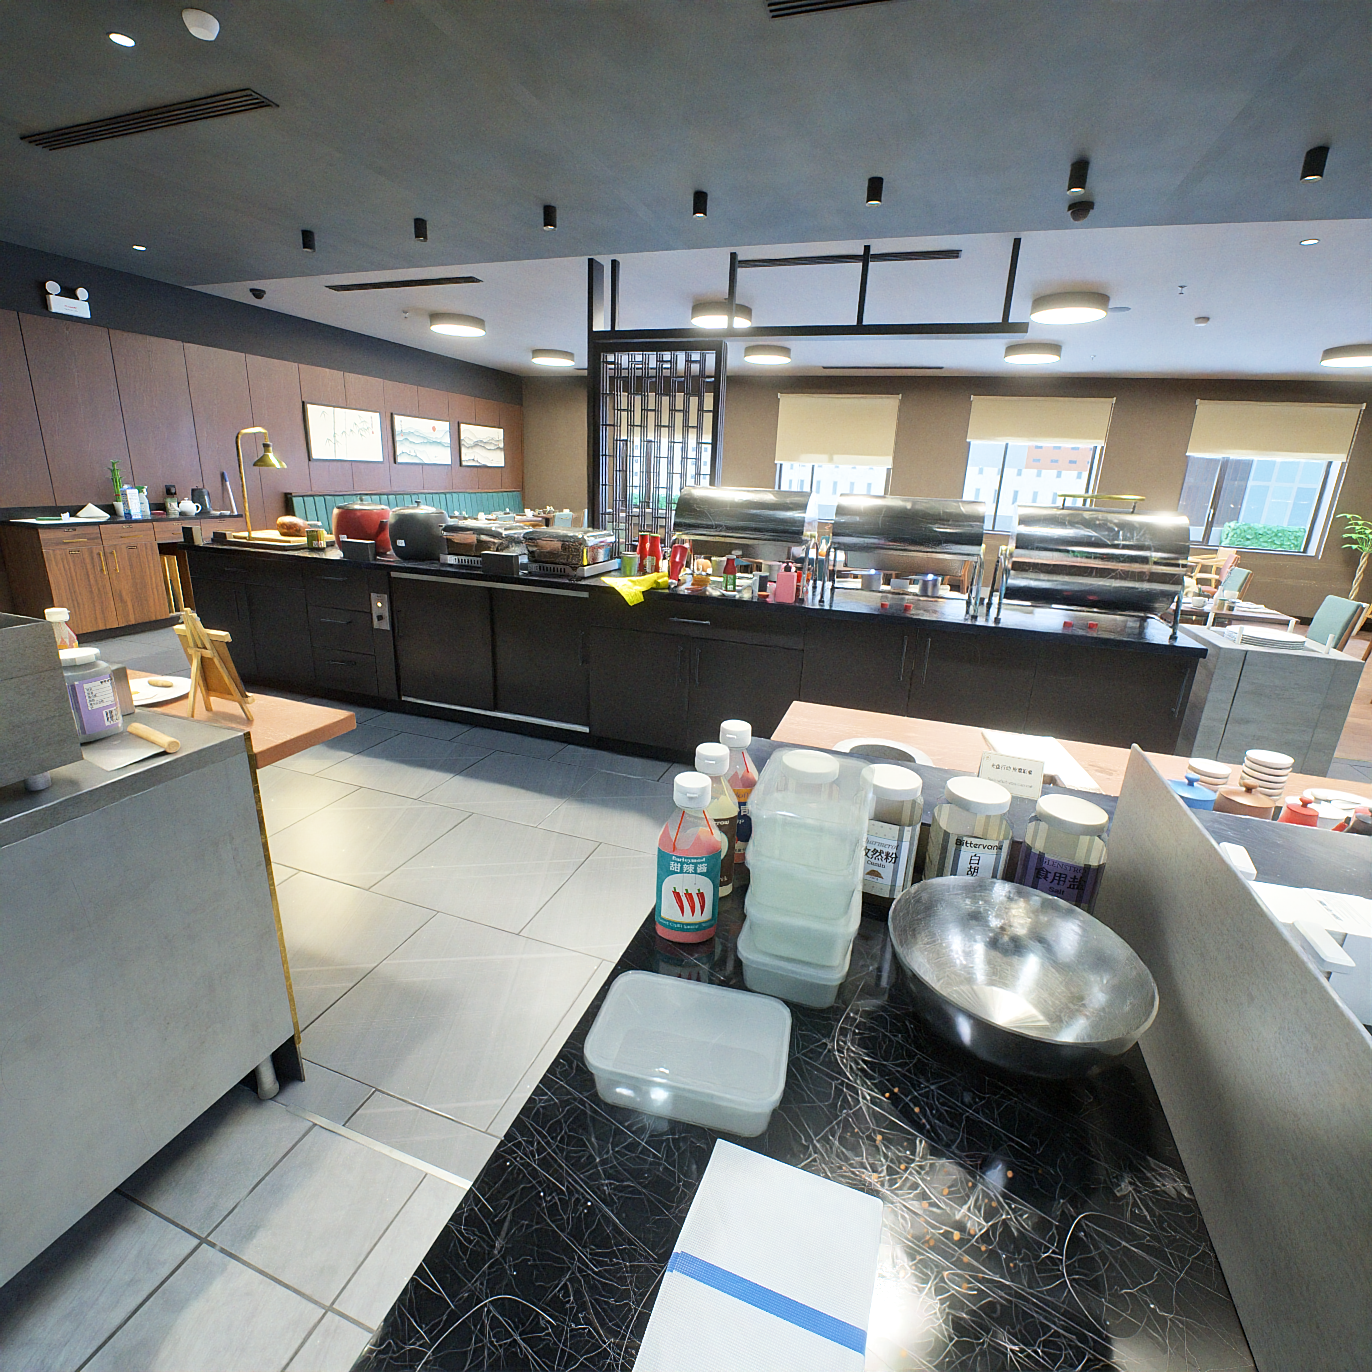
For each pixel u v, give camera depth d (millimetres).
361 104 2698
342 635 3851
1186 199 3196
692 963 742
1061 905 716
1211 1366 405
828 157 2997
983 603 3173
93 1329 1082
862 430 9275
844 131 2763
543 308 6110
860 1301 424
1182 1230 485
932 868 841
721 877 849
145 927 1166
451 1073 1609
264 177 3438
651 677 3271
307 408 7066
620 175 3282
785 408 9531
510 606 3484
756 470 9903
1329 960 504
